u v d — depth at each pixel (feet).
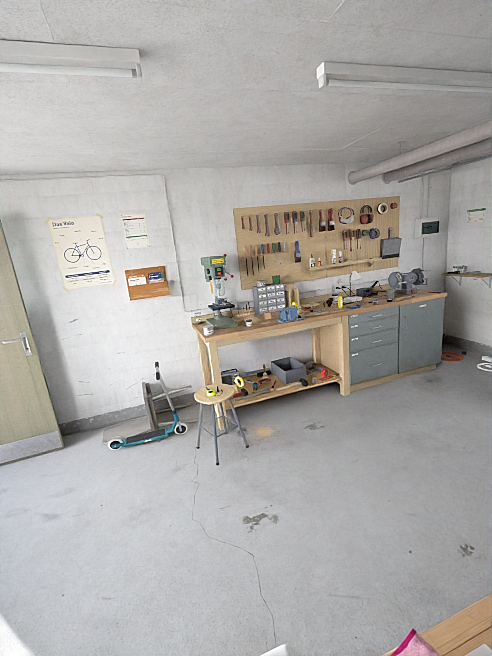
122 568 5.578
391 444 8.022
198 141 7.259
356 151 9.706
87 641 4.564
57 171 8.411
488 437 7.894
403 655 1.739
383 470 7.188
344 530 5.840
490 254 11.799
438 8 3.634
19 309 8.243
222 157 8.772
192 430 9.598
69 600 5.145
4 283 8.016
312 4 3.357
